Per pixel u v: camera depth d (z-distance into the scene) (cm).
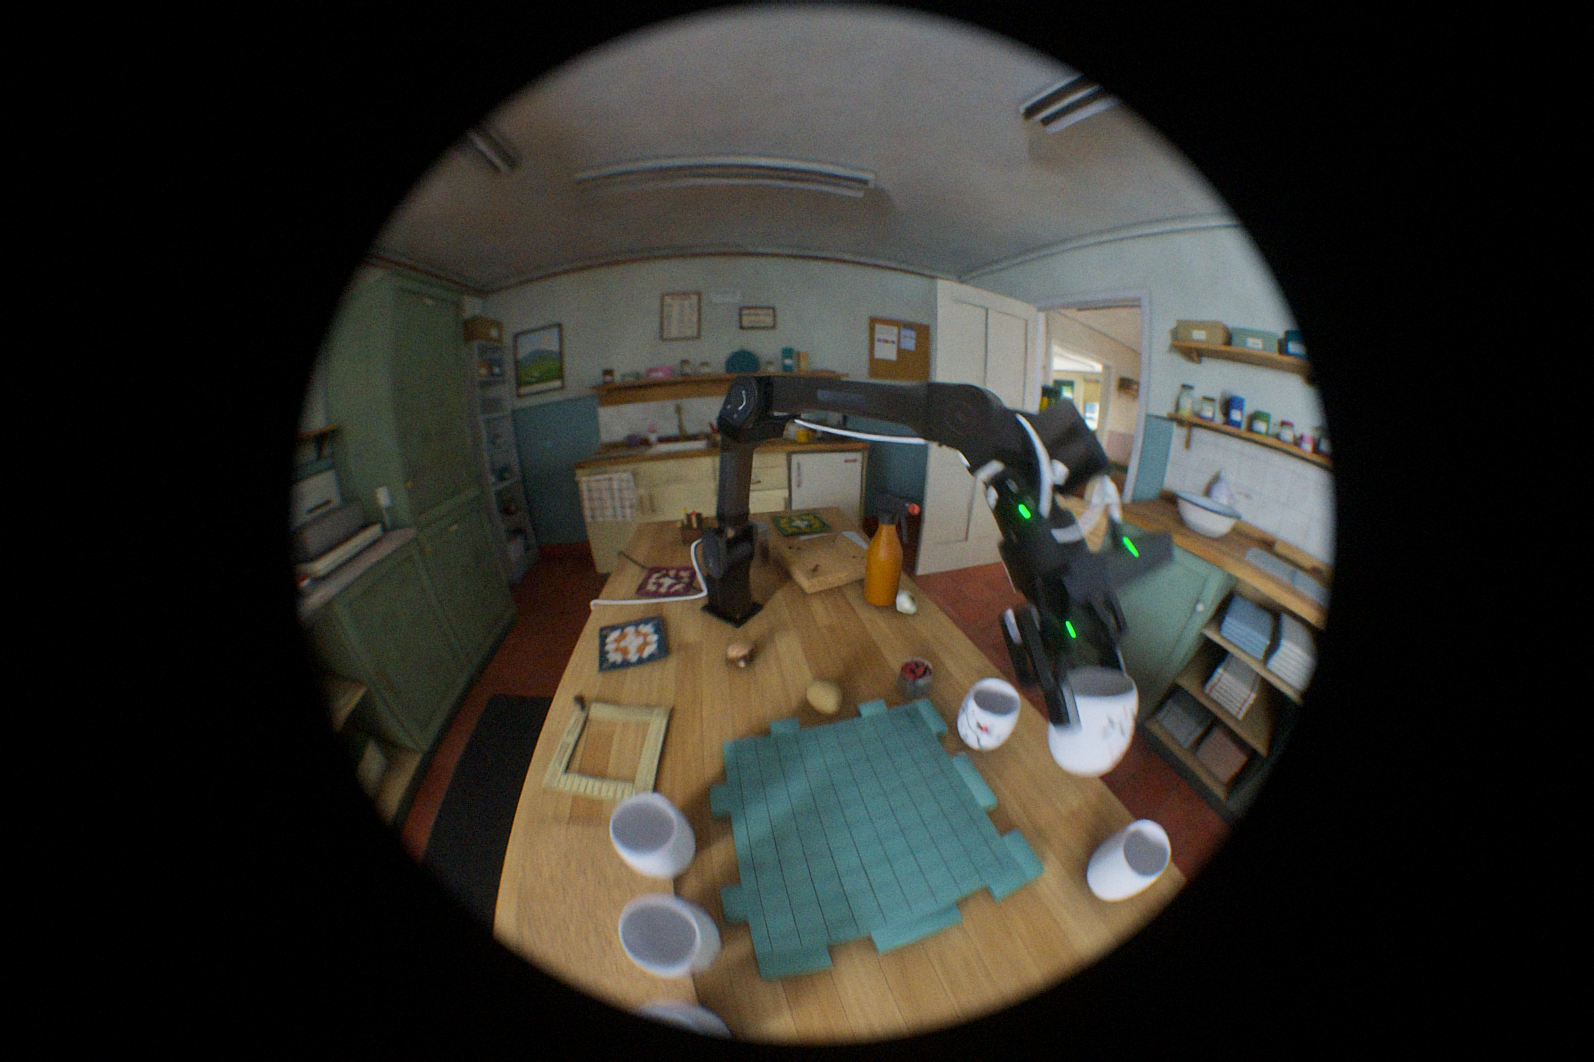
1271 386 54.6
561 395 221.3
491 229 99.7
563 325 202.0
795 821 27.2
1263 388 59.3
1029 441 21.9
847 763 34.1
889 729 38.6
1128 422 390.5
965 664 50.2
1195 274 74.1
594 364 221.2
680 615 63.0
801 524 107.3
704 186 128.7
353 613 47.7
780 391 39.9
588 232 149.3
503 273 158.9
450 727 87.9
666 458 205.5
